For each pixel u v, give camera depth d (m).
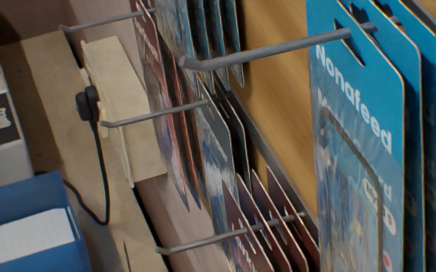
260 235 0.650
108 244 1.440
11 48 1.831
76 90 1.718
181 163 0.932
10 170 1.413
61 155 1.594
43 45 1.828
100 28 1.451
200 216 1.104
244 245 0.656
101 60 1.266
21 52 1.818
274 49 0.392
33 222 1.377
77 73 1.754
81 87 1.723
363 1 0.404
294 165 0.641
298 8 0.547
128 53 1.265
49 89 1.727
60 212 1.389
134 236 1.447
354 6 0.444
